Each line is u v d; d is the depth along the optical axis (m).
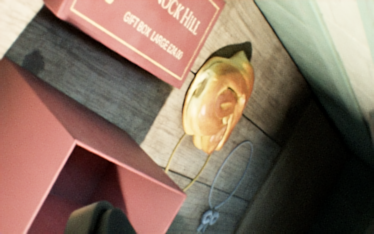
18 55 0.533
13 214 0.475
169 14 0.637
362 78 0.735
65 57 0.587
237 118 0.887
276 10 0.795
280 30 0.923
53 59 0.574
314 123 1.396
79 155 0.680
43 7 0.529
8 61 0.513
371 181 1.875
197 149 0.938
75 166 0.684
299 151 1.406
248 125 1.062
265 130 1.146
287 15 0.765
